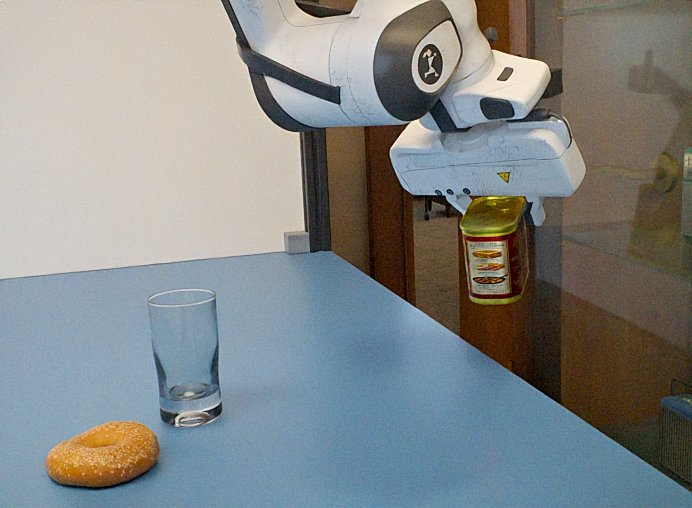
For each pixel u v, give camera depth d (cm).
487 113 77.7
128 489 66.6
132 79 144.5
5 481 68.8
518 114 76.4
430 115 80.1
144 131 146.6
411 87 68.7
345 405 81.9
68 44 140.5
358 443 73.3
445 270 503.2
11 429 79.5
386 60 67.5
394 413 79.5
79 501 65.0
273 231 156.6
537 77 77.2
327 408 81.4
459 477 66.3
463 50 76.1
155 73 145.5
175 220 150.9
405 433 74.9
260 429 77.1
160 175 148.7
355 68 68.6
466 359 93.7
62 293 132.1
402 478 66.5
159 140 147.6
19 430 79.1
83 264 147.5
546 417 77.1
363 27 68.9
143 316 116.9
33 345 105.6
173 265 149.5
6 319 118.3
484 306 206.6
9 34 137.6
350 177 338.4
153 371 94.0
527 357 108.2
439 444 72.4
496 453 70.2
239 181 153.1
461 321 234.0
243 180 153.3
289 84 73.0
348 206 340.3
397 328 106.4
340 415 79.5
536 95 76.7
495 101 76.5
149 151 147.5
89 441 71.3
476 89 77.1
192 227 152.0
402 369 91.4
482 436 73.6
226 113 150.2
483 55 77.7
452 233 619.7
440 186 90.1
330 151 334.2
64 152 143.3
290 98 74.2
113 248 148.5
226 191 152.7
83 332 110.3
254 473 68.4
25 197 142.7
